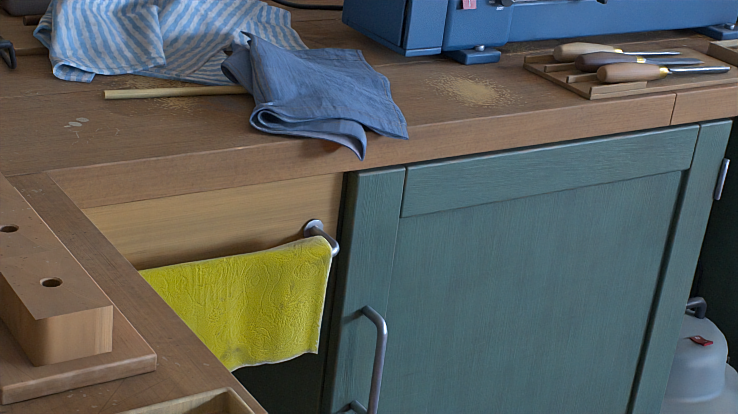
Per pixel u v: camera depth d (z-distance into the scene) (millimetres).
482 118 1168
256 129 1068
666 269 1432
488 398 1356
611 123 1273
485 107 1195
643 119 1298
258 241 1099
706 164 1391
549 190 1262
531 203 1265
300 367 1248
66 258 719
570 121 1237
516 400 1385
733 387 1905
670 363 1515
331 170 1090
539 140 1223
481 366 1327
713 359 1839
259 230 1095
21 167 935
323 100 1099
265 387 1322
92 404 658
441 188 1175
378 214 1143
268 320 1059
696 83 1337
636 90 1288
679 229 1413
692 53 1448
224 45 1239
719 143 1389
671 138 1338
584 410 1466
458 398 1327
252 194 1074
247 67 1154
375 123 1089
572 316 1380
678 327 1493
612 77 1275
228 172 1029
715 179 1412
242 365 1064
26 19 1208
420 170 1150
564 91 1272
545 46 1425
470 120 1160
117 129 1030
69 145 986
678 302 1471
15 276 692
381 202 1139
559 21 1401
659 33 1542
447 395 1315
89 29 1189
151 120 1059
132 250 1028
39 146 977
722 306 2274
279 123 1068
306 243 1064
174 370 698
